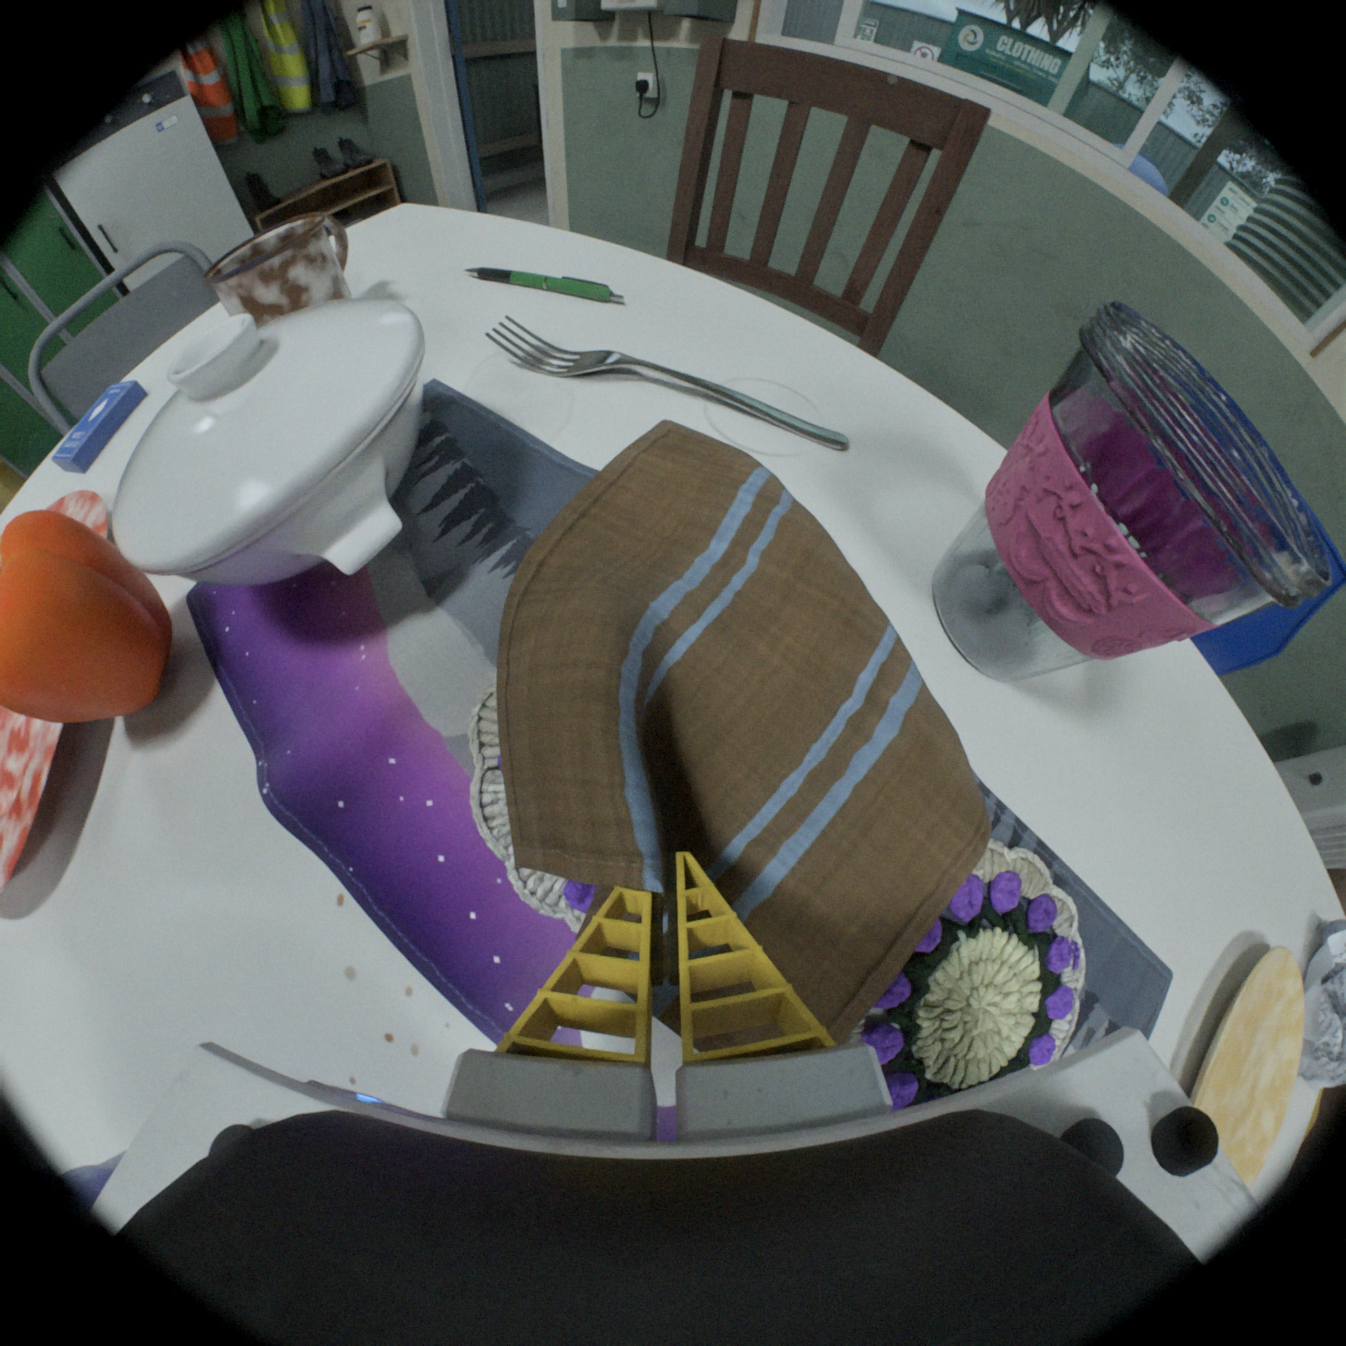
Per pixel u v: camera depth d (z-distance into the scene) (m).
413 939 0.115
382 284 0.242
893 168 0.619
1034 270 0.614
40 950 0.074
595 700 0.106
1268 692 0.713
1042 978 0.118
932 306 0.856
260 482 0.087
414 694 0.132
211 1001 0.094
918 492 0.194
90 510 0.132
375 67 0.766
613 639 0.120
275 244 0.162
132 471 0.082
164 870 0.107
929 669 0.162
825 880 0.125
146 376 0.210
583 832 0.095
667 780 0.134
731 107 0.360
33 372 0.218
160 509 0.079
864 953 0.118
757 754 0.136
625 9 0.434
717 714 0.141
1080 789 0.150
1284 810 0.156
